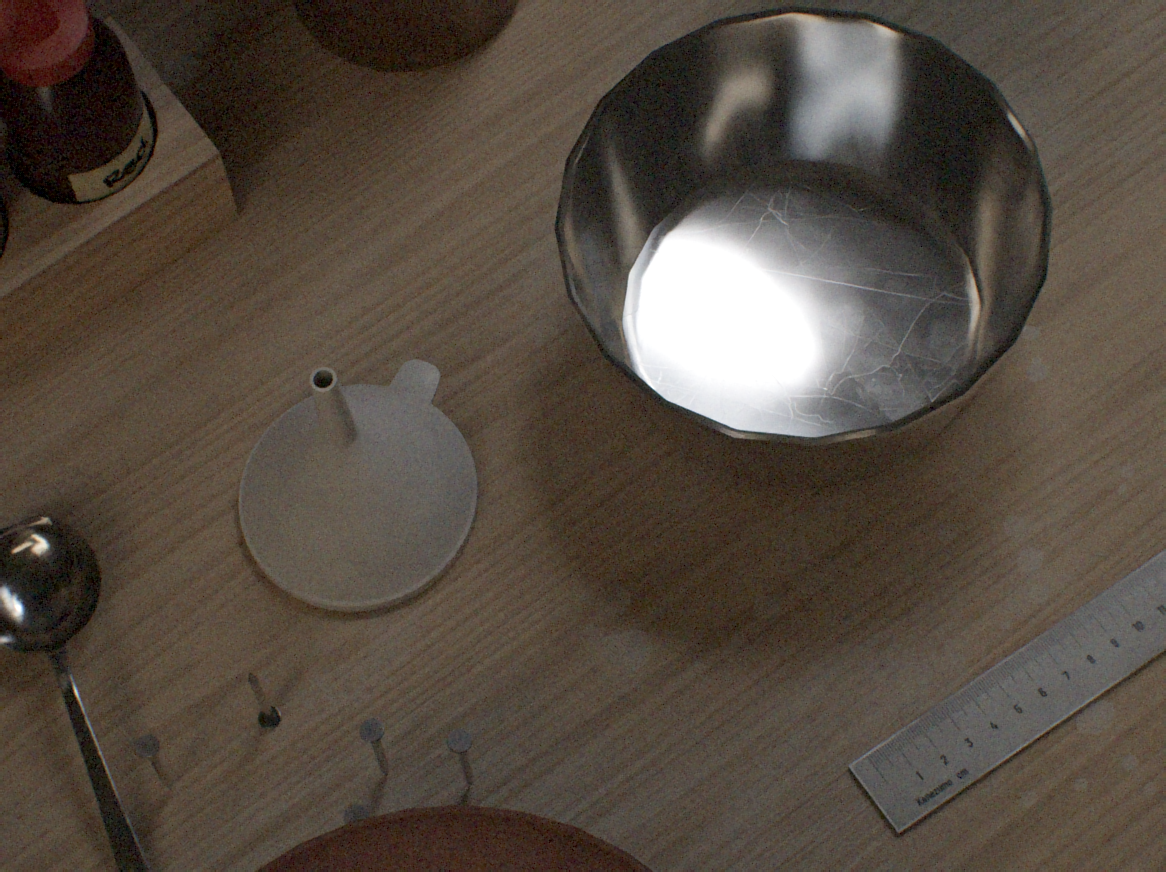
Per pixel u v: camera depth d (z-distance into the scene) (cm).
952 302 102.8
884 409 101.1
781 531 99.7
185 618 99.7
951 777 95.4
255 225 106.1
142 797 97.0
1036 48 107.4
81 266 102.0
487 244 105.2
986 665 97.2
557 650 98.4
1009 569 98.7
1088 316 102.6
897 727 96.5
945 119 100.9
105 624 99.7
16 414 103.4
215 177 103.3
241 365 103.7
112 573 100.5
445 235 105.5
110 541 101.1
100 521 101.4
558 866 83.5
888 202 104.6
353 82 108.5
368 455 96.8
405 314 104.2
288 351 103.8
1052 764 95.6
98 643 99.4
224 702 98.3
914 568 98.9
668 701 97.3
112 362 104.1
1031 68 107.0
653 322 103.1
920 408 93.4
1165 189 104.5
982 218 101.5
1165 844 94.2
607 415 102.0
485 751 97.0
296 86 108.6
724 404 101.6
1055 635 97.3
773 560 99.3
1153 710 96.2
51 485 102.1
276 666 98.7
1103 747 95.8
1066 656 96.9
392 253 105.3
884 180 104.8
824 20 100.2
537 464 101.4
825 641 97.9
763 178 105.3
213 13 110.2
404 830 84.0
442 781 96.6
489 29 107.9
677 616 98.6
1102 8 108.0
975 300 102.6
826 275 103.5
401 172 106.7
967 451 100.6
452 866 83.9
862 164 104.9
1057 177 105.0
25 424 103.2
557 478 101.1
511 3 108.3
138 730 98.0
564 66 108.3
